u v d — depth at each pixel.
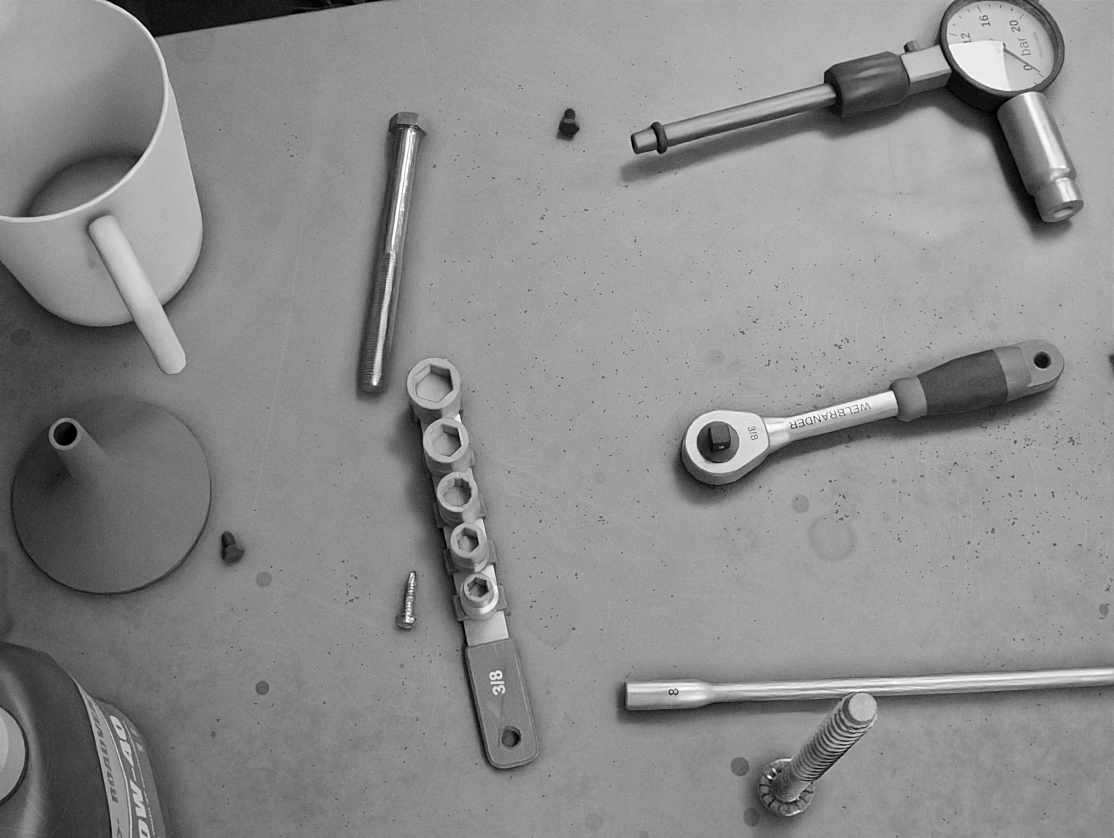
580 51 0.958
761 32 0.963
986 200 0.930
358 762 0.834
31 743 0.628
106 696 0.843
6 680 0.638
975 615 0.858
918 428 0.889
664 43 0.960
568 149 0.938
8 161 0.885
